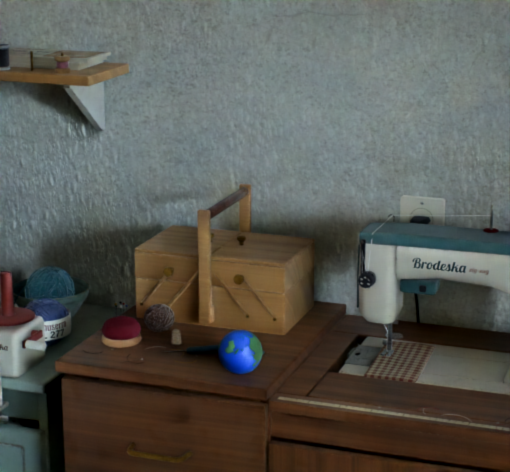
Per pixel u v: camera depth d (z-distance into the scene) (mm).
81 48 2544
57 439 2338
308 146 2440
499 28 2270
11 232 2703
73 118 2589
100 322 2553
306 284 2402
